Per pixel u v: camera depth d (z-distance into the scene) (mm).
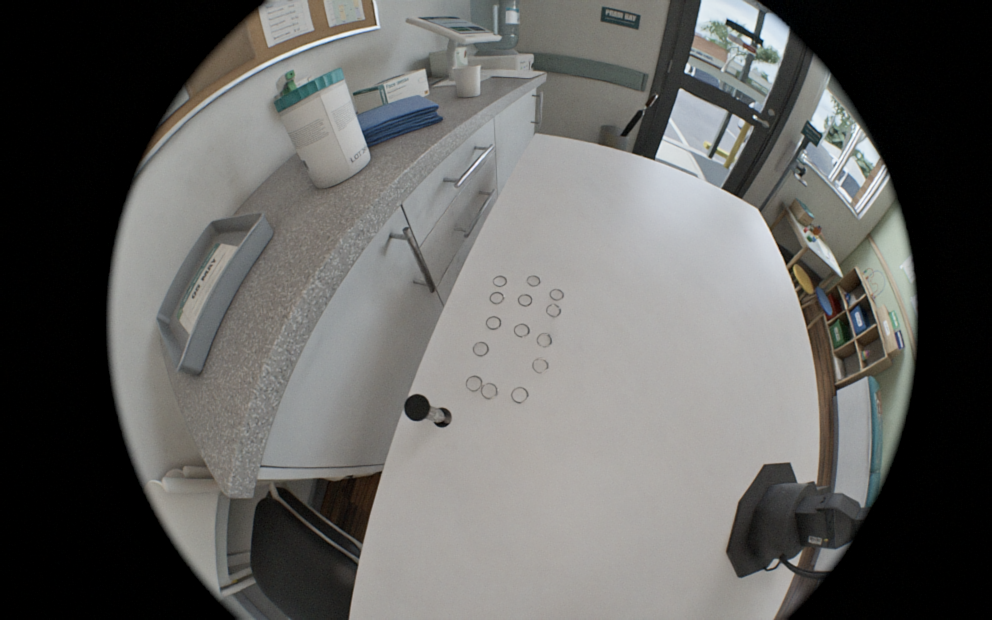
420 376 315
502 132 643
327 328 283
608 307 362
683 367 318
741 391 294
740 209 531
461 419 292
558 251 411
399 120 330
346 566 309
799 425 249
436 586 187
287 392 226
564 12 729
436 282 578
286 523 324
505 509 242
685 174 586
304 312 203
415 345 557
